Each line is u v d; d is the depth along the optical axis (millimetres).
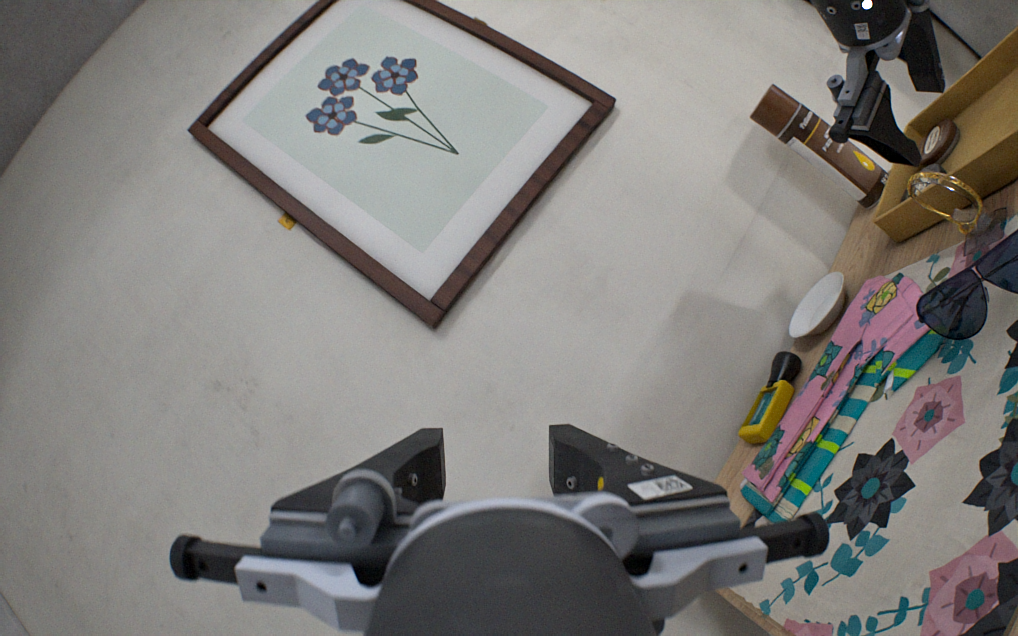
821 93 758
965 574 182
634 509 123
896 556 244
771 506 413
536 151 707
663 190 706
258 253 678
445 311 650
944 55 809
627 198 702
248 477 609
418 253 671
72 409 619
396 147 706
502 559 75
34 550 560
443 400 637
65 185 706
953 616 171
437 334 656
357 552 110
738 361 653
